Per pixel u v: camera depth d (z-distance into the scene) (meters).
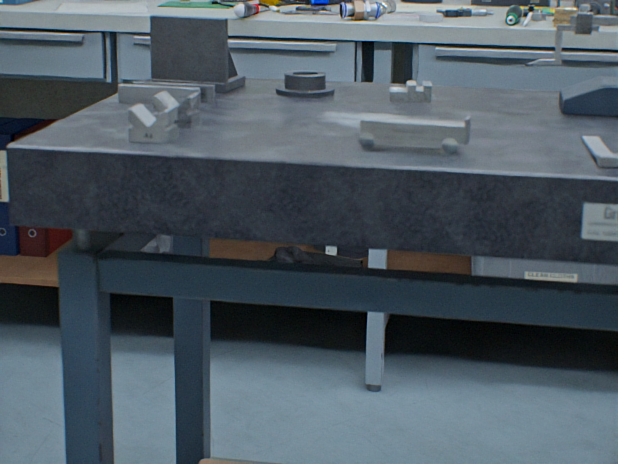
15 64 3.051
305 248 3.612
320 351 3.378
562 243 1.415
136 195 1.498
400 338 3.482
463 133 1.489
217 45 1.886
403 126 1.505
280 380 3.178
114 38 3.038
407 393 3.109
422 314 1.510
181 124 1.628
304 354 3.355
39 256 3.493
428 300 1.504
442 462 2.743
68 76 3.033
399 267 3.446
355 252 3.513
